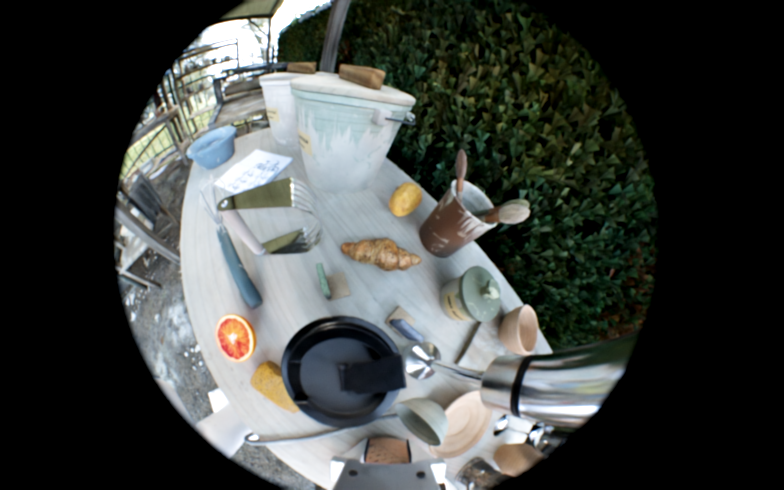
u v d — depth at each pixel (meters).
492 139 0.376
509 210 0.198
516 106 0.363
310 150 0.256
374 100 0.176
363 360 0.081
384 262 0.266
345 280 0.255
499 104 0.289
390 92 0.208
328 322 0.092
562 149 0.226
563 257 0.313
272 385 0.111
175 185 0.707
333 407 0.056
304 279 0.240
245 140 0.383
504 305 0.314
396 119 0.214
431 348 0.209
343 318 0.097
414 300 0.279
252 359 0.136
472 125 0.459
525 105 0.235
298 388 0.057
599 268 0.197
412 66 0.381
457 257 0.370
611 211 0.139
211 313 0.138
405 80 0.428
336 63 0.608
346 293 0.244
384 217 0.367
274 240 0.252
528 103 0.224
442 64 0.311
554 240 0.348
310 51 0.637
